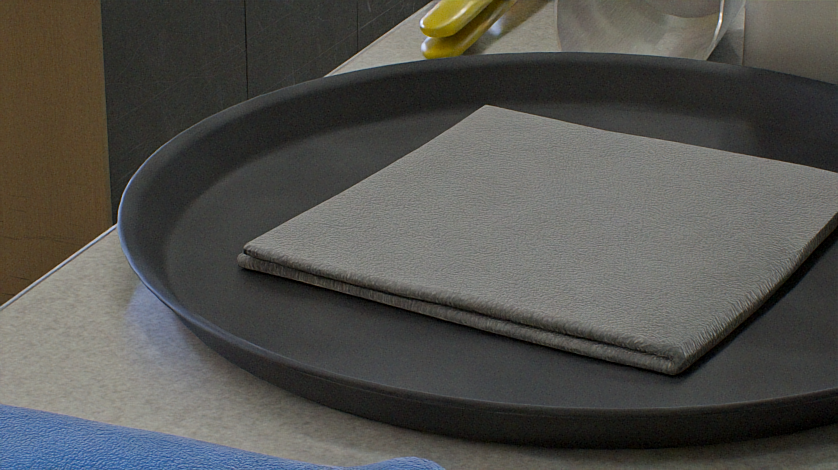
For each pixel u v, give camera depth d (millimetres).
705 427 706
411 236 848
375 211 871
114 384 764
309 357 774
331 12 3511
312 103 978
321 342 786
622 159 923
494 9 1115
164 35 3014
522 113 971
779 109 986
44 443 688
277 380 749
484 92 1011
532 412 695
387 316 805
